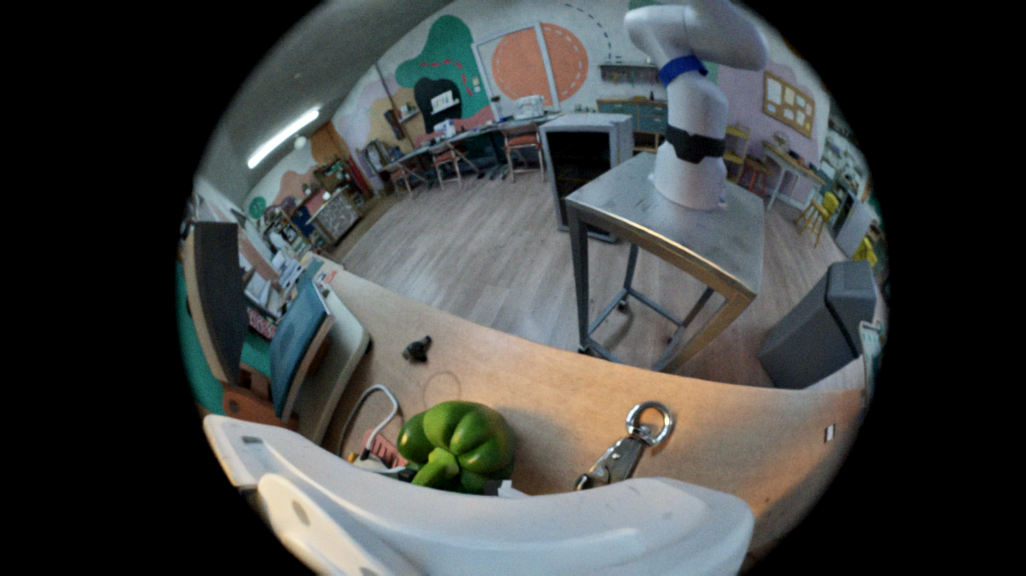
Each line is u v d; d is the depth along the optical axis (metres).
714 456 0.104
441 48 1.471
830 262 0.666
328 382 0.207
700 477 0.097
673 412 0.146
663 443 0.132
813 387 0.387
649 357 0.958
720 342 0.870
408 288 1.710
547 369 0.203
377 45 1.038
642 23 0.107
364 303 0.340
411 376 0.226
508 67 1.707
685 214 0.298
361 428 0.187
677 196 0.310
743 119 1.037
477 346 0.235
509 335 0.235
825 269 0.685
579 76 1.610
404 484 0.051
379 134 3.022
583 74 1.572
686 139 0.226
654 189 0.358
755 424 0.101
